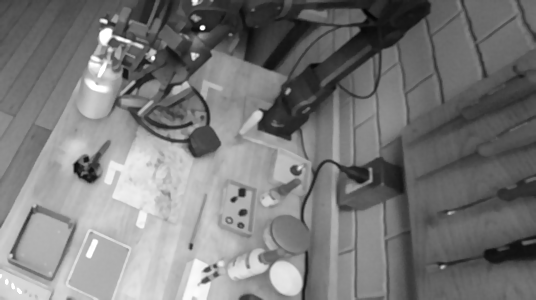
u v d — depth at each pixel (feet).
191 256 2.528
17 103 6.688
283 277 2.490
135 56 2.444
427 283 1.684
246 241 2.614
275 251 2.047
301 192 2.784
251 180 2.876
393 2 1.823
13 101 6.704
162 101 2.171
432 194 1.846
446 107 1.965
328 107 3.128
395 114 2.495
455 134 1.846
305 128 3.192
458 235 1.628
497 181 1.548
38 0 8.187
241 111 3.228
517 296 1.313
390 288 1.993
